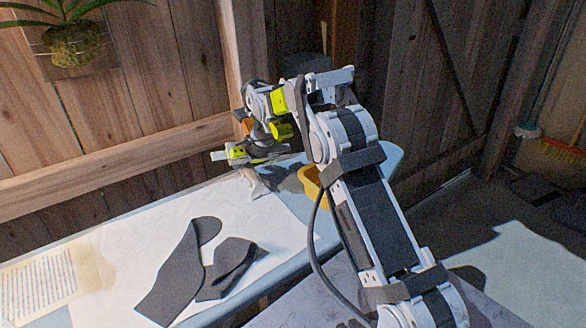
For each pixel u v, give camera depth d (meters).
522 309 1.545
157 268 0.697
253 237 0.757
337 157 0.427
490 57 1.835
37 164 0.817
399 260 0.420
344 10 0.978
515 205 2.090
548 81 2.067
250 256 0.701
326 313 0.568
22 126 0.768
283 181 0.918
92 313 0.621
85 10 0.698
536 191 2.183
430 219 2.014
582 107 1.977
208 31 0.911
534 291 1.616
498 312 0.562
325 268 0.642
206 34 0.911
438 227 1.960
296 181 0.917
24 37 0.692
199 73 0.946
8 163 0.791
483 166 2.265
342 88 0.493
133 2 0.786
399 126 1.625
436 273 0.387
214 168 1.114
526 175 2.289
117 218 0.822
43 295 0.655
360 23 1.205
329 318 0.561
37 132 0.789
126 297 0.645
